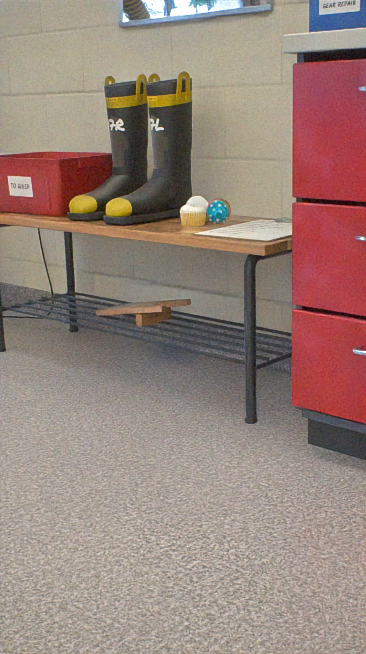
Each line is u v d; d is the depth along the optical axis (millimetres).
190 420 2181
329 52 1757
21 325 3169
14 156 2823
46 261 3217
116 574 1481
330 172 1742
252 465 1904
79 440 2074
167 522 1658
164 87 2366
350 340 1791
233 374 2535
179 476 1859
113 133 2532
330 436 1964
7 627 1340
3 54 3143
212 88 2523
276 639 1291
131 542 1587
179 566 1500
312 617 1342
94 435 2102
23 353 2812
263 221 2317
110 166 2667
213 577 1463
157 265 2824
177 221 2413
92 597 1414
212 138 2559
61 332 3056
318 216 1783
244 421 2164
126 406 2295
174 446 2021
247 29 2396
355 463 1898
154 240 2217
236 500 1740
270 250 1998
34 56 3028
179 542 1582
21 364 2694
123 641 1297
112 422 2184
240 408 2255
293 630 1311
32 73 3054
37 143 3113
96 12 2779
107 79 2562
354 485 1791
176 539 1593
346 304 1780
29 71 3063
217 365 2625
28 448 2035
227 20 2436
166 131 2405
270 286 2524
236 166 2520
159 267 2819
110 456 1975
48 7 2928
